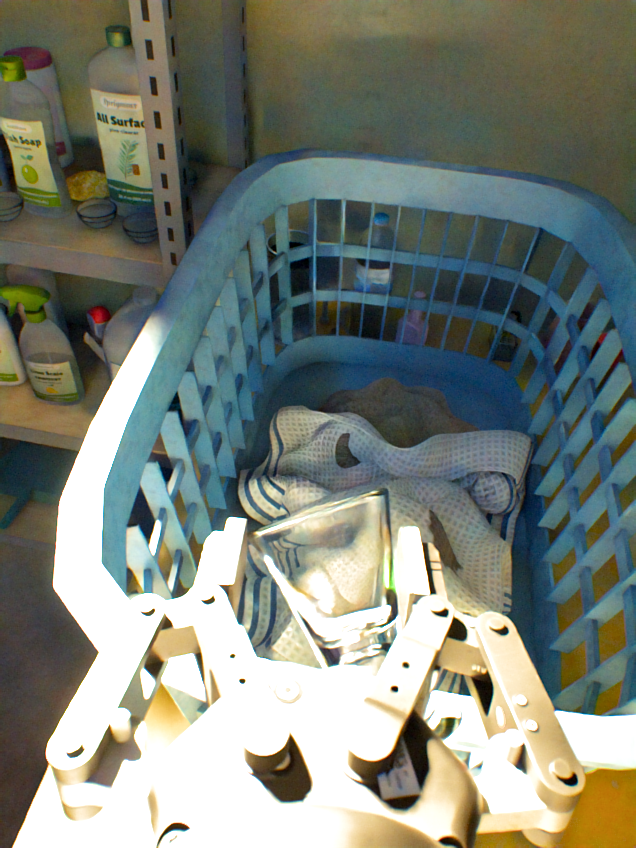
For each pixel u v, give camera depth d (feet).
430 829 0.497
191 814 0.500
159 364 1.446
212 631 0.651
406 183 2.209
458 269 2.372
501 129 3.397
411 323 2.729
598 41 3.042
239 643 0.619
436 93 3.334
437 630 0.664
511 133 3.402
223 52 3.390
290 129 3.606
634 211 3.565
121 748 0.566
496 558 1.713
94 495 1.156
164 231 2.892
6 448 5.798
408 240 3.945
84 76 3.616
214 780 0.523
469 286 4.089
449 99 3.342
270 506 2.061
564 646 1.718
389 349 2.634
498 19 3.056
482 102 3.323
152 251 3.103
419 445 2.058
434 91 3.329
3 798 4.194
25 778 4.280
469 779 0.535
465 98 3.325
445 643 0.683
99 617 0.993
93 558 1.069
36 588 5.228
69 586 1.029
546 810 0.537
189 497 1.743
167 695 1.746
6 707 4.583
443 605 0.688
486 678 0.684
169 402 1.512
